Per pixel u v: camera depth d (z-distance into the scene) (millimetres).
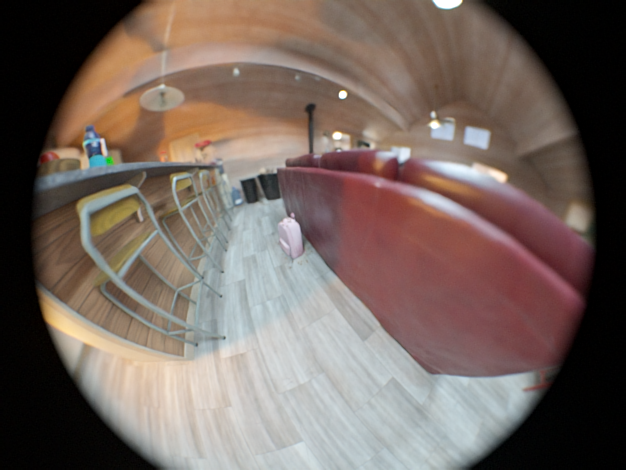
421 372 213
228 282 836
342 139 5465
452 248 165
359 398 204
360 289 641
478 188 113
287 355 437
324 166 706
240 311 639
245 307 673
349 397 219
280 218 1868
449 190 193
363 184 371
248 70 701
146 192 301
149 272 265
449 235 169
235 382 239
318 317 650
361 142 3484
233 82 801
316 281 901
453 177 172
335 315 656
